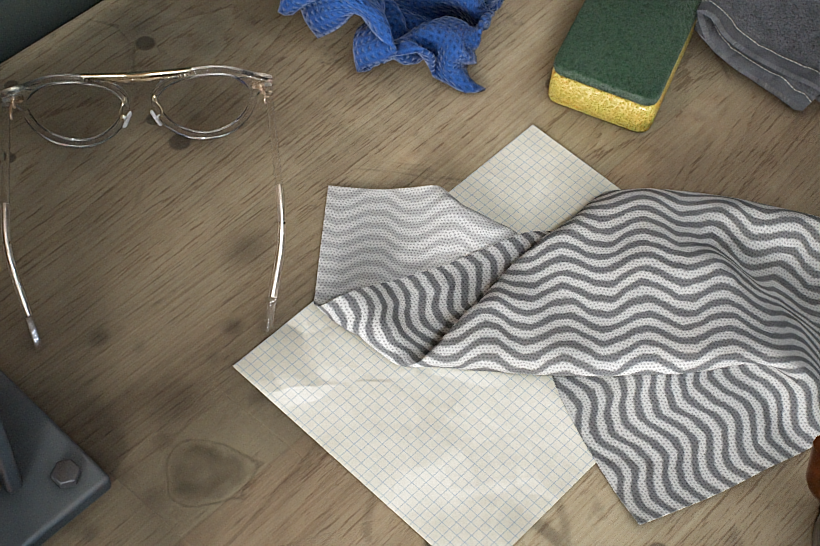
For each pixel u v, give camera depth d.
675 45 0.859
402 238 0.803
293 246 0.797
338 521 0.706
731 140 0.863
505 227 0.805
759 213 0.800
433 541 0.703
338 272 0.787
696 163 0.851
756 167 0.852
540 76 0.882
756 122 0.872
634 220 0.792
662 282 0.765
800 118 0.876
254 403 0.740
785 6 0.891
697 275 0.764
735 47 0.888
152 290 0.775
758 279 0.794
